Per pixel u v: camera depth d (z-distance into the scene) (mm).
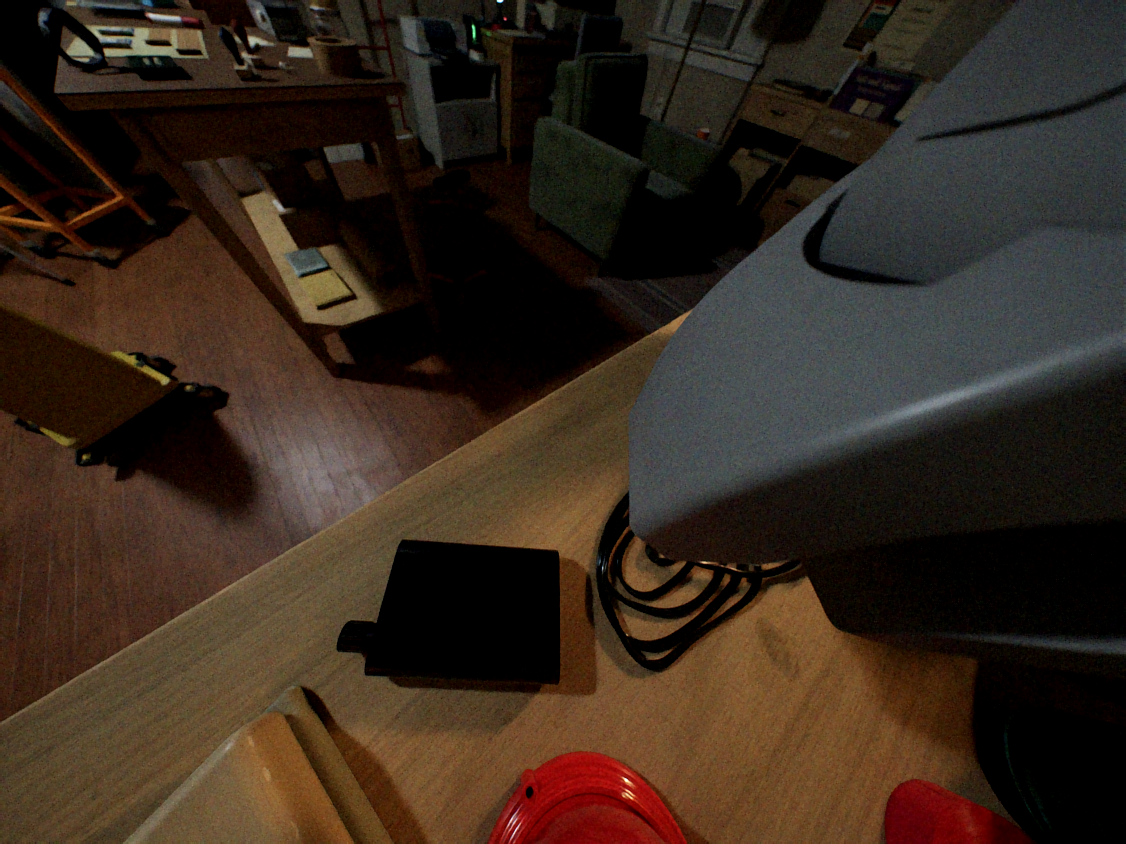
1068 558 53
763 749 159
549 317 1578
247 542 881
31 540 835
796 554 55
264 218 1423
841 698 174
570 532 211
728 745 158
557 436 254
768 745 160
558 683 155
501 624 163
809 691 174
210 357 1234
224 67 633
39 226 1300
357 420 1137
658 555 208
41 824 126
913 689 179
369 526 201
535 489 226
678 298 1778
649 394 102
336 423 1122
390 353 1337
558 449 247
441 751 148
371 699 156
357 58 679
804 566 95
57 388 805
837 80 1827
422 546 182
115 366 884
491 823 137
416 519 206
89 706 145
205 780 111
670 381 88
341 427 1115
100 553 834
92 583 796
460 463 232
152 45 669
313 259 1250
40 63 2776
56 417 820
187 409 1097
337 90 647
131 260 1520
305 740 138
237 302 1425
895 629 68
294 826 109
